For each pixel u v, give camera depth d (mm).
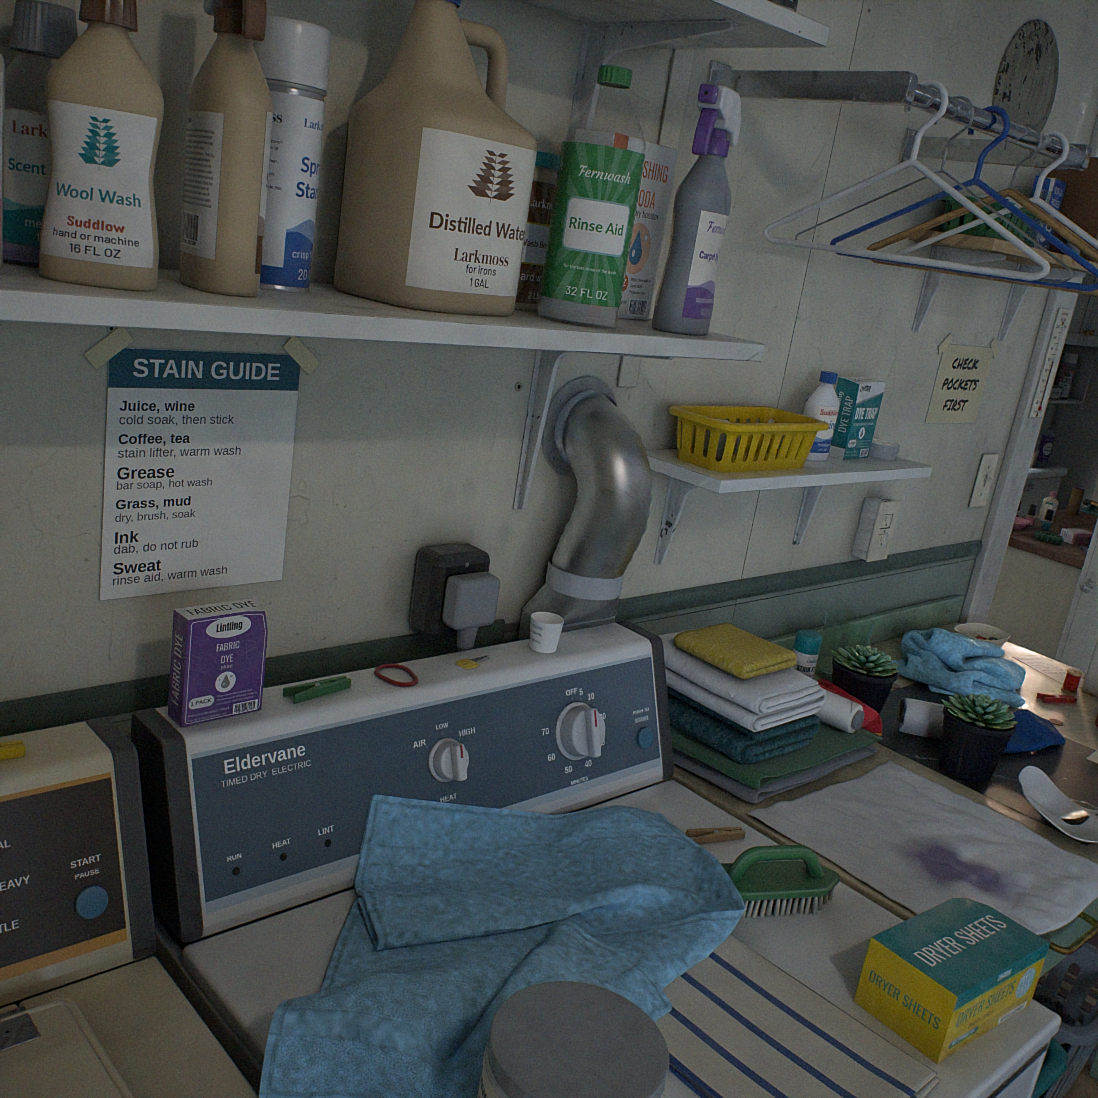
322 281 1133
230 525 1147
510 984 918
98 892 946
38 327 962
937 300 1964
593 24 1244
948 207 1816
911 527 2164
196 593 1147
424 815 1181
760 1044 984
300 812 1086
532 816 1284
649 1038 783
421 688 1196
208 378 1080
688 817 1369
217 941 1015
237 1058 934
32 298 722
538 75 1235
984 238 1744
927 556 2233
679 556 1687
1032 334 2257
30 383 972
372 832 1136
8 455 978
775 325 1669
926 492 2161
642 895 1146
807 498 1869
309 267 998
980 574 2404
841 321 1783
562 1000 808
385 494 1272
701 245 1187
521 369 1353
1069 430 6020
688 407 1535
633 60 1320
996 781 1641
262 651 1064
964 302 2030
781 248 1621
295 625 1245
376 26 1086
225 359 1086
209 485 1117
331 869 1107
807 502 1870
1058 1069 1822
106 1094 806
